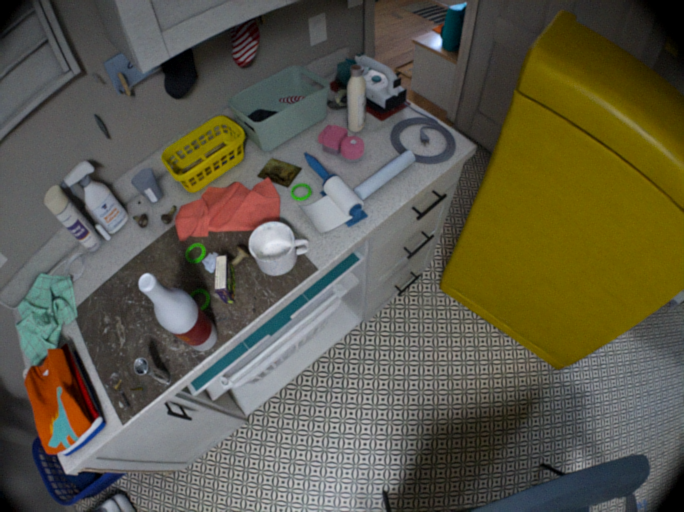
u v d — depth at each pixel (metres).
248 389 1.513
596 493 0.624
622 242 0.854
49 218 0.836
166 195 1.018
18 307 0.813
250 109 1.101
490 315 1.658
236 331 0.809
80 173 0.765
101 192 0.846
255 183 1.015
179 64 0.788
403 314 1.773
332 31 1.130
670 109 0.629
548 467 1.270
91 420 0.655
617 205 0.795
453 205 2.068
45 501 1.075
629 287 0.927
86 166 0.770
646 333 1.589
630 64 0.737
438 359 1.655
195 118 1.027
